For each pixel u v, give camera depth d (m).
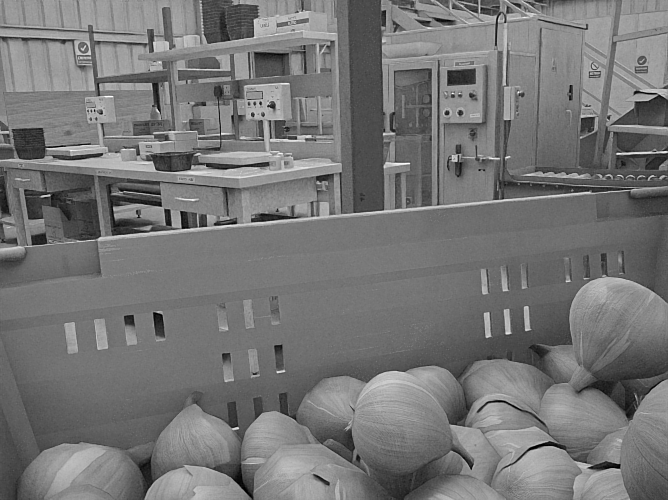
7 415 0.391
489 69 3.933
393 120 4.471
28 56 7.877
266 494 0.341
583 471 0.342
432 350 0.490
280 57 11.252
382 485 0.358
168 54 3.132
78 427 0.411
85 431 0.412
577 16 13.729
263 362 0.448
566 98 4.800
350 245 0.465
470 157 4.110
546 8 13.993
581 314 0.425
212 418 0.393
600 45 10.344
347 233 0.464
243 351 0.443
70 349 3.018
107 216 3.183
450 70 4.050
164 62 4.041
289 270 0.451
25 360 0.399
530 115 4.379
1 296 0.393
